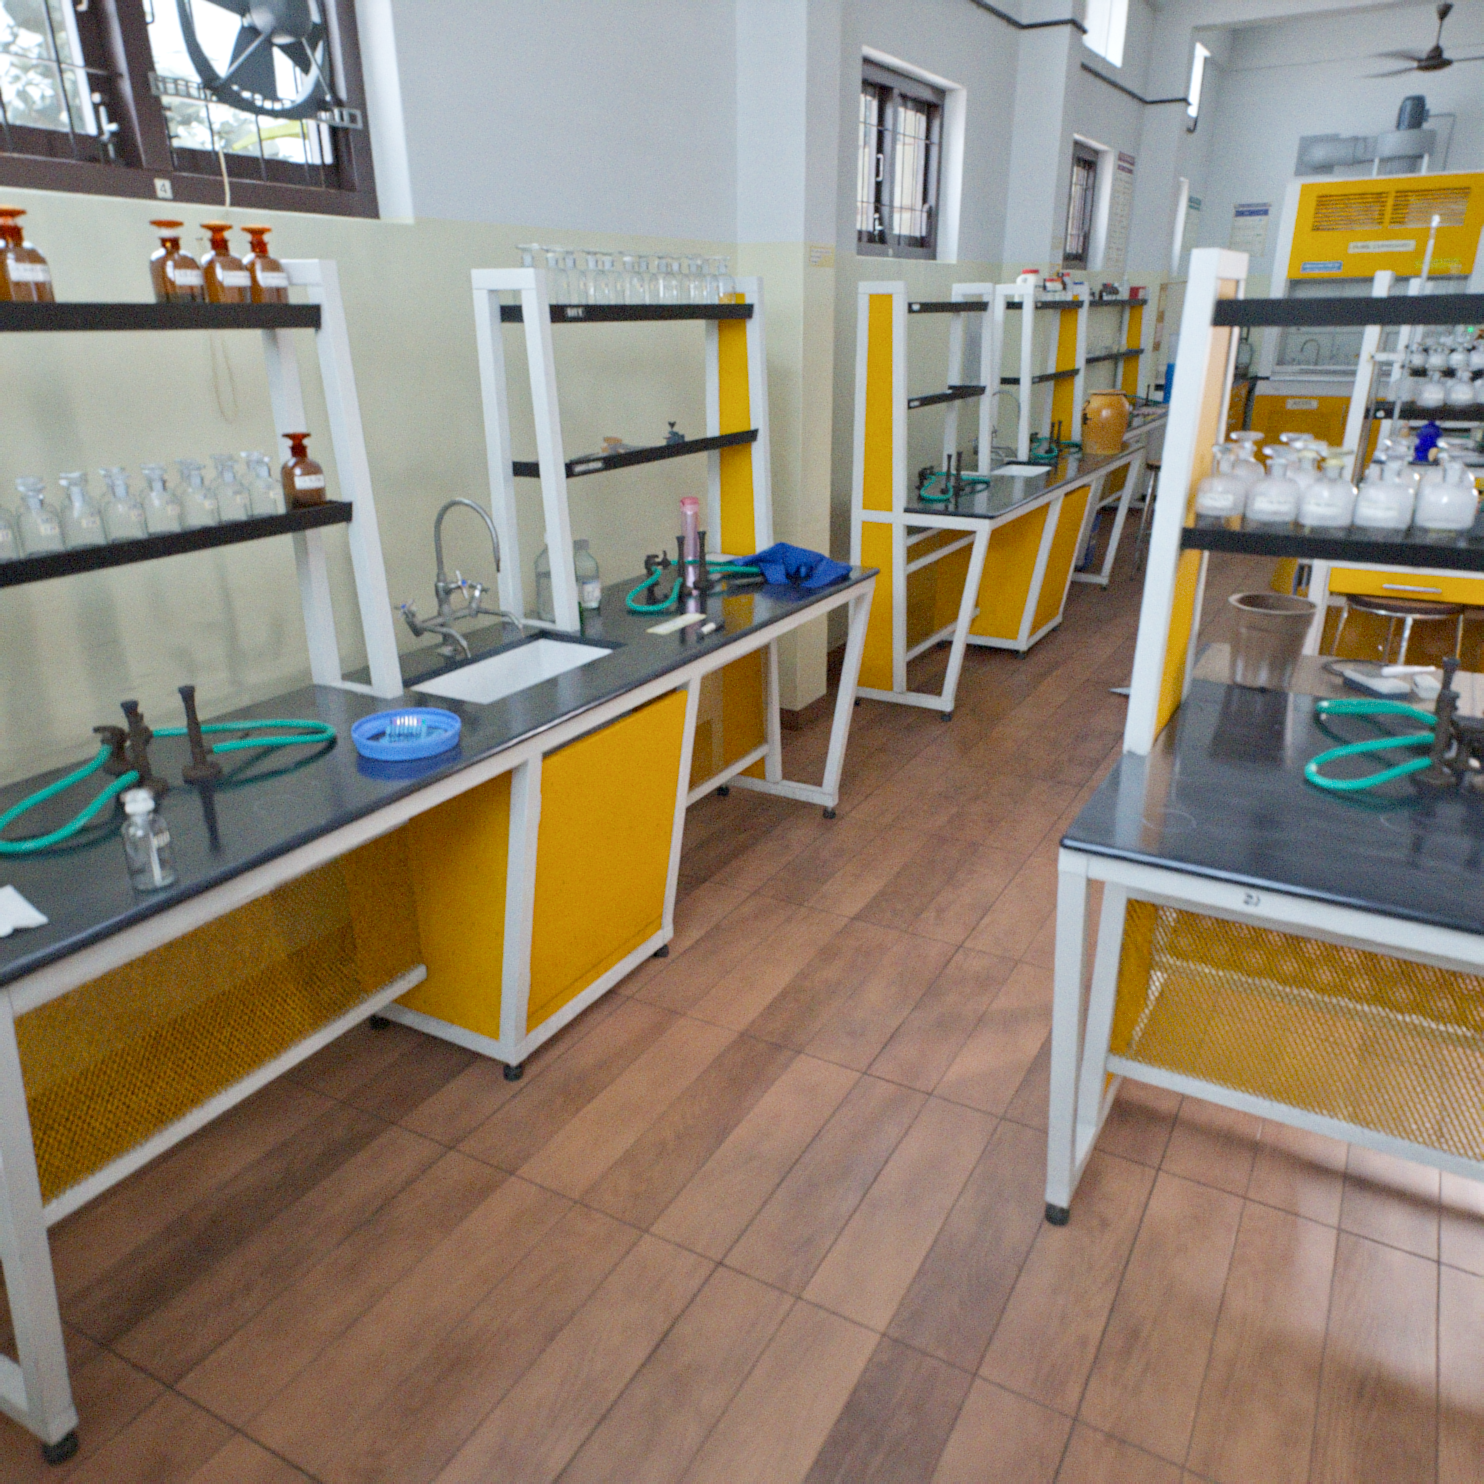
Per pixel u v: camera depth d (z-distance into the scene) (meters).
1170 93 8.119
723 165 3.819
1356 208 10.011
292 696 2.289
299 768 1.934
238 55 2.398
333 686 2.347
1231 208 10.457
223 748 1.920
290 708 2.221
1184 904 2.007
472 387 3.000
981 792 3.911
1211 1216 2.103
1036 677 5.109
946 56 5.187
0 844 1.636
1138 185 8.381
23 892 1.532
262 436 2.489
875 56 4.717
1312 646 3.794
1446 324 1.651
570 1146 2.278
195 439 2.358
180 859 1.619
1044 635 5.753
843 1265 1.996
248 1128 2.337
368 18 2.631
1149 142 8.268
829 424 4.259
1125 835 1.677
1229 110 10.243
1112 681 5.049
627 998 2.760
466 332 2.950
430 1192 2.164
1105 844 1.651
